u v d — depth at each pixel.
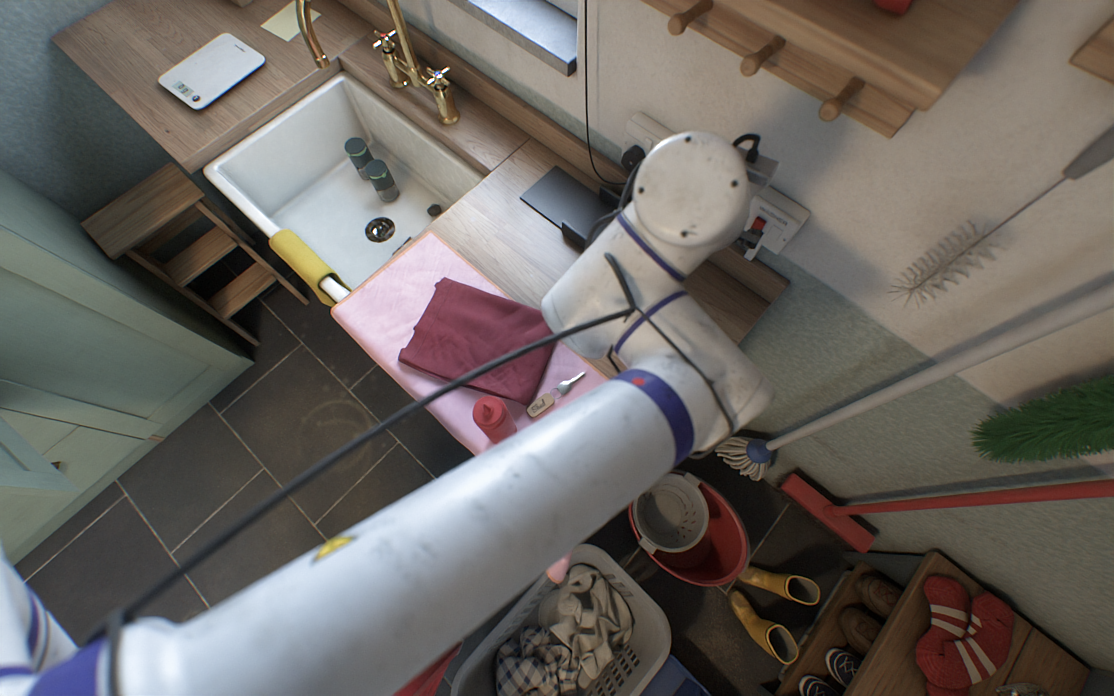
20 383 1.276
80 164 1.513
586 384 0.899
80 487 1.625
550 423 0.374
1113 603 0.916
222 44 1.226
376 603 0.262
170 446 1.794
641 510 1.493
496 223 1.034
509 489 0.320
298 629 0.246
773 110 0.672
